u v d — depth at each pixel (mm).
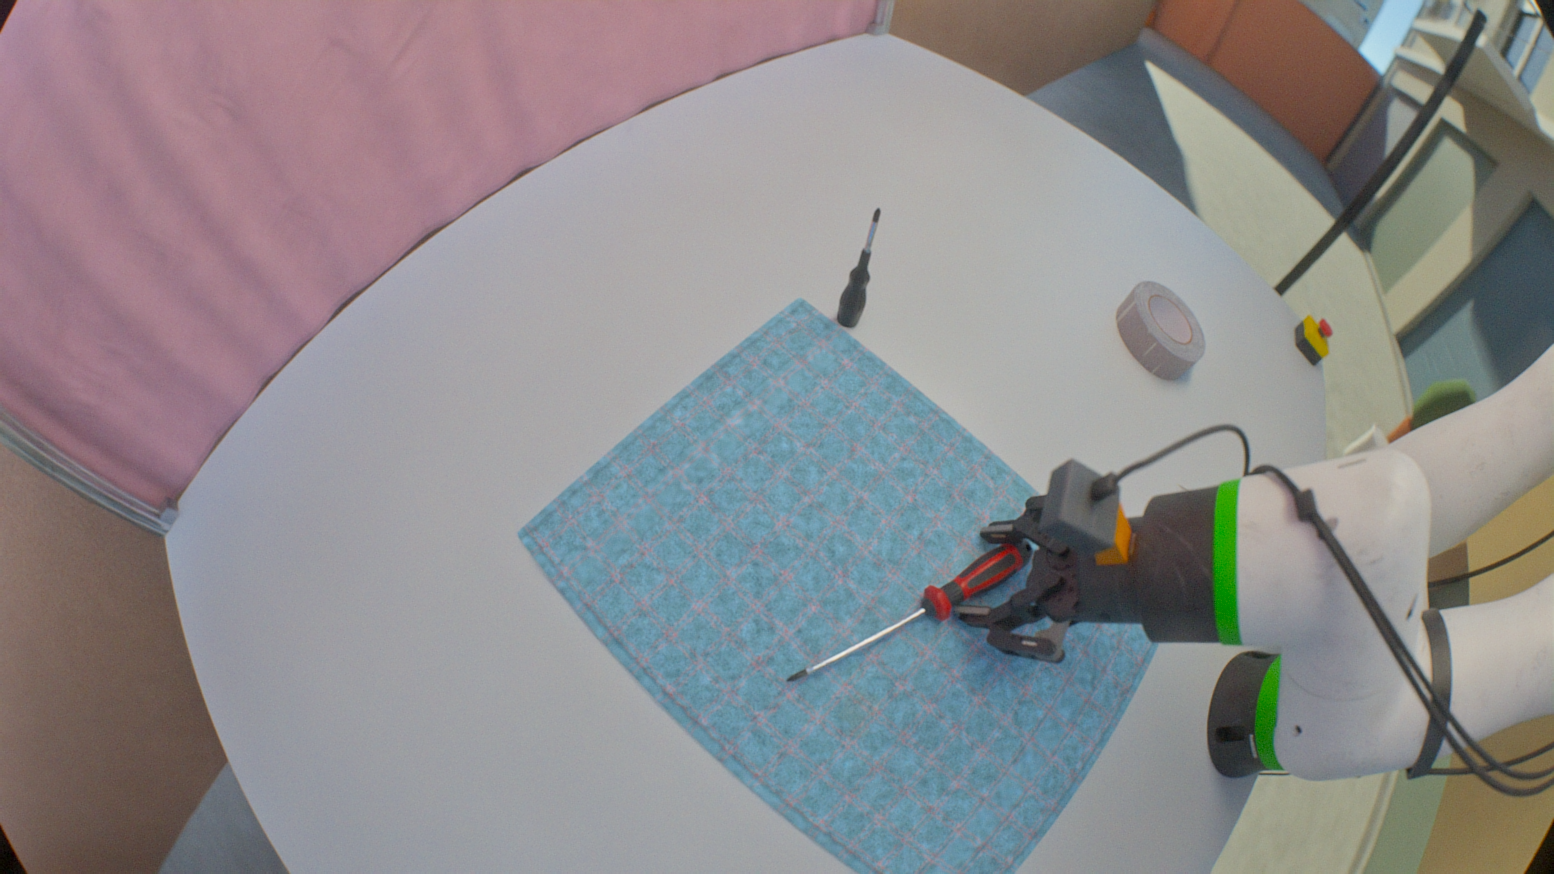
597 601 384
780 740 344
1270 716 266
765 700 358
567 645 369
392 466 423
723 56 758
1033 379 514
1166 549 224
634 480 433
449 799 292
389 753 299
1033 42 2094
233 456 402
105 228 140
